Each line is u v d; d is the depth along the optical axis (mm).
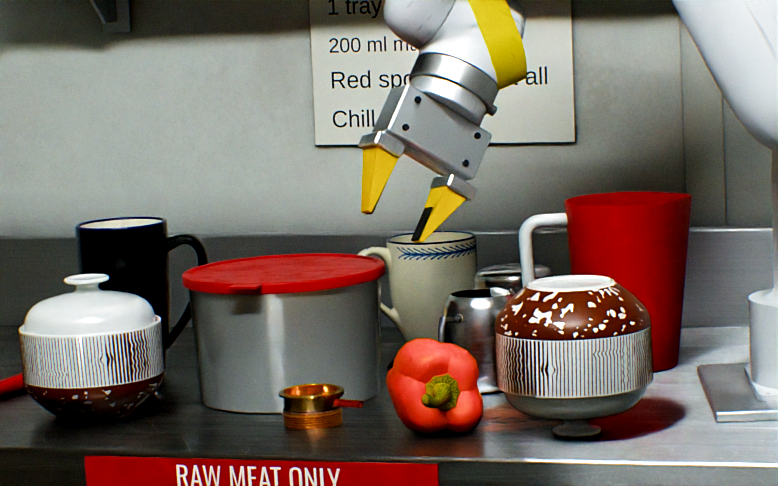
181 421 1827
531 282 1694
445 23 1837
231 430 1781
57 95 2345
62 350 1807
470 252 2097
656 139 2153
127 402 1832
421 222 1847
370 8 2218
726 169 2136
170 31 2294
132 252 1980
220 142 2295
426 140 1836
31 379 1832
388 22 1859
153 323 1844
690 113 2136
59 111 2347
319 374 2004
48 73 2345
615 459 1608
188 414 1854
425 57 1850
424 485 1651
